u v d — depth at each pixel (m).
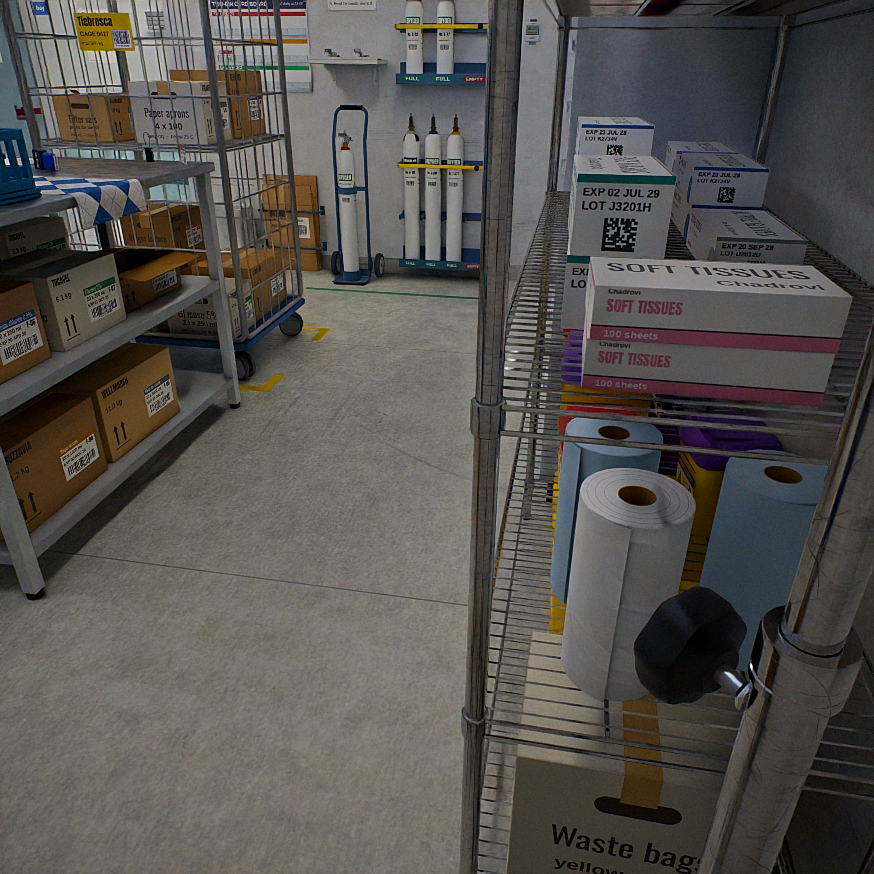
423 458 2.527
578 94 1.712
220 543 2.064
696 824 0.916
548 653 1.088
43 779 1.375
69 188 1.906
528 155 4.348
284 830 1.287
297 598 1.852
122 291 2.220
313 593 1.870
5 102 4.456
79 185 1.955
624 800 0.922
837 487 0.197
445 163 4.388
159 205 3.416
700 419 1.112
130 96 2.640
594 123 1.192
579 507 0.779
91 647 1.689
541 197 4.446
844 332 0.809
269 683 1.595
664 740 0.948
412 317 3.974
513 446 2.614
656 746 0.776
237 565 1.973
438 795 1.351
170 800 1.338
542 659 1.077
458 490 2.336
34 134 2.770
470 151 4.399
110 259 2.097
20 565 1.783
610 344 0.631
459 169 4.347
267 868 1.225
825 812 1.039
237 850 1.253
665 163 1.626
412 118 4.289
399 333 3.730
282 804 1.332
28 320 1.814
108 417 2.150
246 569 1.958
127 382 2.222
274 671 1.627
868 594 0.967
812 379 0.612
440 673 1.625
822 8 1.390
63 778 1.377
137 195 2.052
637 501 0.794
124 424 2.230
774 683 0.225
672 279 0.622
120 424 2.210
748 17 1.580
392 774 1.391
